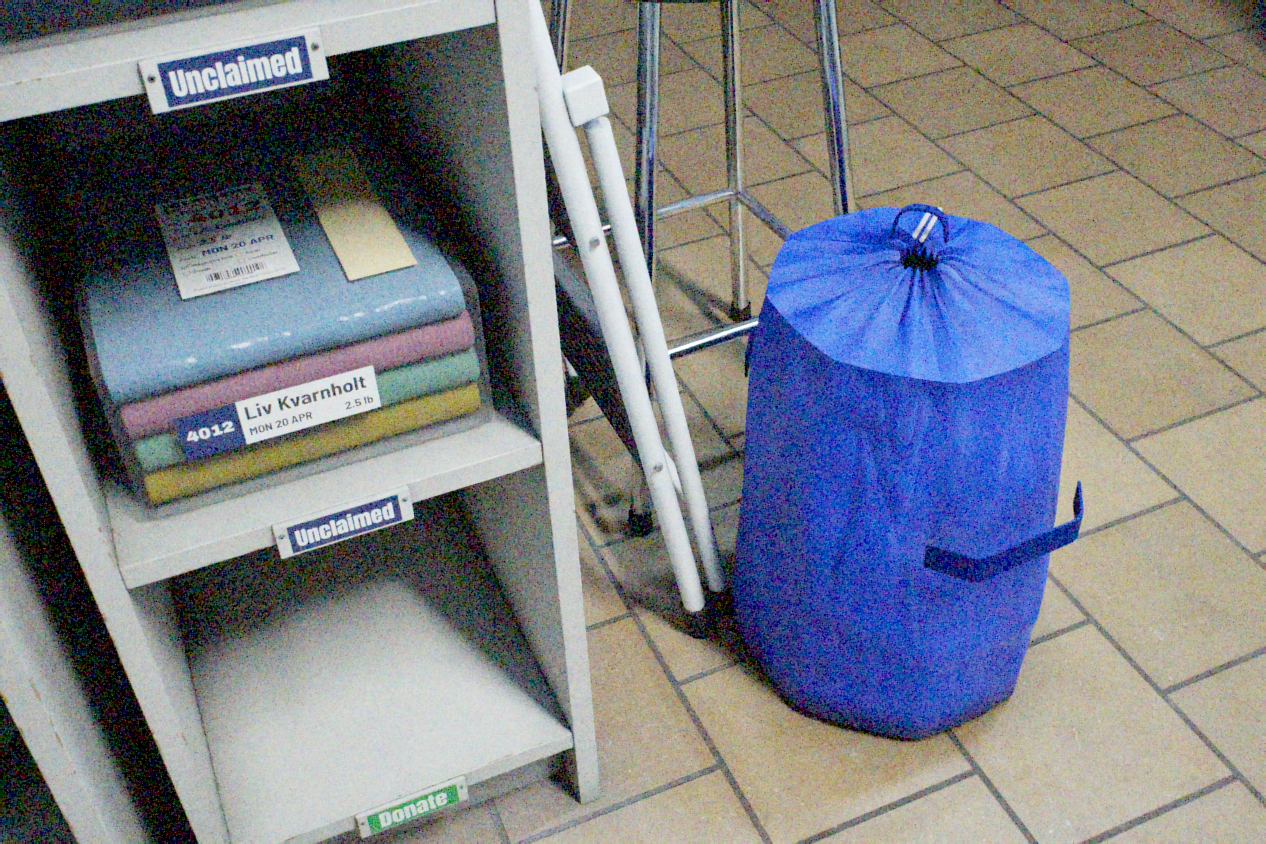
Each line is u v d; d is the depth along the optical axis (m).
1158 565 1.393
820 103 2.222
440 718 1.144
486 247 0.913
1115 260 1.835
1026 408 1.033
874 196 1.985
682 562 1.257
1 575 0.806
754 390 1.130
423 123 0.989
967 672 1.179
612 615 1.362
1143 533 1.430
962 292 1.048
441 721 1.141
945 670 1.158
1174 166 2.028
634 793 1.198
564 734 1.127
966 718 1.229
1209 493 1.475
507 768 1.119
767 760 1.221
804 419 1.066
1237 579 1.375
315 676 1.183
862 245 1.100
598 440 1.574
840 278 1.073
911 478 1.042
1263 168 2.016
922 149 2.091
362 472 0.907
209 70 0.682
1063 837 1.151
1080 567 1.394
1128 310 1.744
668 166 2.073
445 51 0.863
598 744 1.240
